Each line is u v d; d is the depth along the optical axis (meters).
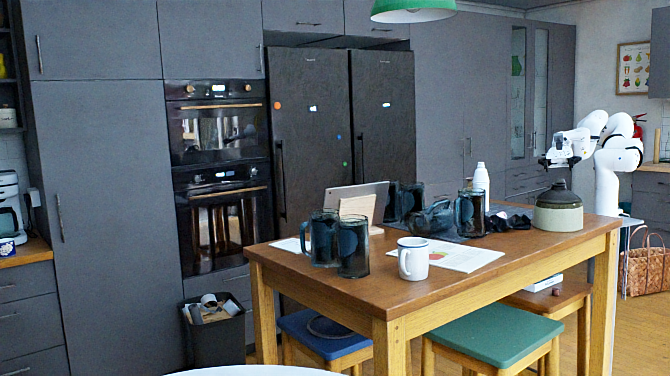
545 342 1.550
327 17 3.091
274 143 2.918
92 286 2.414
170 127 2.569
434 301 1.202
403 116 3.536
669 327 3.151
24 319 2.265
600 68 4.816
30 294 2.270
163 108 2.536
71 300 2.362
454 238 1.640
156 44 2.482
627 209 4.506
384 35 3.417
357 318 1.246
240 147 2.823
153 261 2.586
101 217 2.408
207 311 2.556
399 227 1.817
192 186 2.674
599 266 1.841
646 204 4.113
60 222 2.261
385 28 3.416
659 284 3.694
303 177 3.067
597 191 2.169
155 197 2.559
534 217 1.740
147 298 2.586
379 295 1.190
